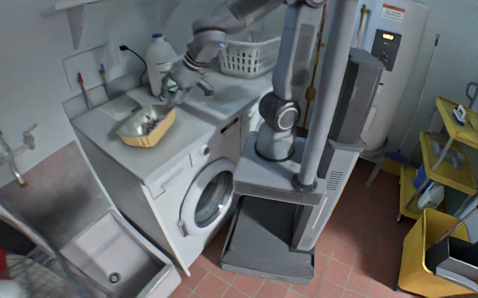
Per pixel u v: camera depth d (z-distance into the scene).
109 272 1.048
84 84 0.855
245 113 1.150
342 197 1.668
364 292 1.043
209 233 1.277
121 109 0.912
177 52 1.307
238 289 1.097
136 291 0.987
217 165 1.011
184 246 1.050
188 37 1.338
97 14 0.788
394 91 1.327
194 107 0.936
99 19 0.807
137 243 1.194
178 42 1.283
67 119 0.840
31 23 0.551
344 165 0.665
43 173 0.775
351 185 1.776
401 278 0.974
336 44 0.408
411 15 1.010
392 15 1.058
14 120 0.603
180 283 1.102
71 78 0.788
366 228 1.423
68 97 0.813
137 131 0.737
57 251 0.365
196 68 0.539
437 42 1.312
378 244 1.308
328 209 0.809
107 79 0.966
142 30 1.035
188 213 0.911
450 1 1.103
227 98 1.018
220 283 1.122
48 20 0.602
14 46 0.531
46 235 0.819
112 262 1.106
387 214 1.513
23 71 0.586
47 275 0.594
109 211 1.184
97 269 1.045
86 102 0.879
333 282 1.119
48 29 0.617
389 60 1.181
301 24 0.543
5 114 0.567
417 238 1.022
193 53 0.501
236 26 0.471
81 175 0.979
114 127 0.792
